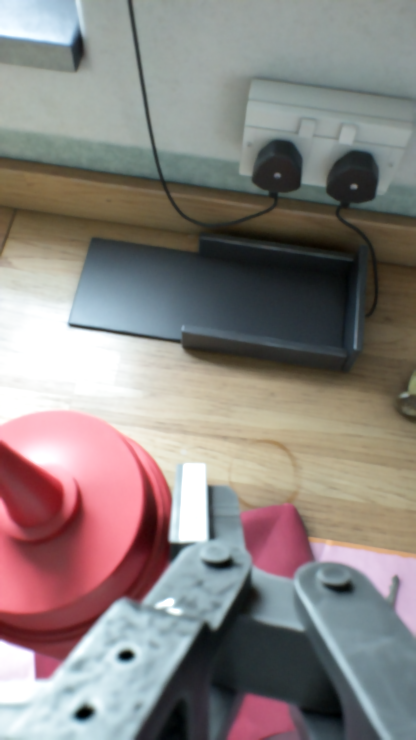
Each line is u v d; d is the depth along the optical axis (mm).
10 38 531
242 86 557
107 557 121
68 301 700
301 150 566
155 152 591
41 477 115
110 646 73
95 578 119
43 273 714
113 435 134
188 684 74
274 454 636
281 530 581
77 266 720
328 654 81
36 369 665
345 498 620
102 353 676
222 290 706
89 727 61
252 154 580
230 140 619
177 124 610
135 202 703
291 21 492
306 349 642
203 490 126
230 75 548
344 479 628
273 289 709
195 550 102
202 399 658
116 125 624
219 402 657
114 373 666
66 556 121
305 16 487
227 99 573
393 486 627
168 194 642
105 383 661
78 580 119
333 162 574
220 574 96
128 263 717
